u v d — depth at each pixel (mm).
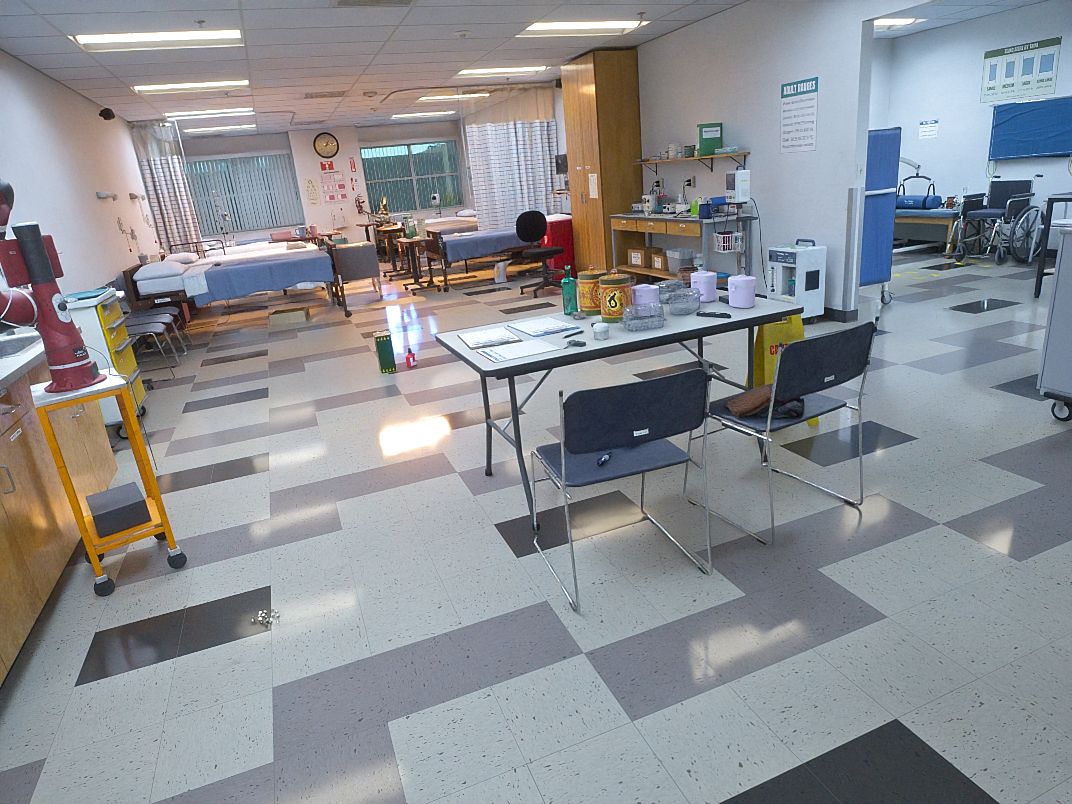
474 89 9872
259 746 1806
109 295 4398
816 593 2211
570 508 2929
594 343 2667
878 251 5775
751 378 3150
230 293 7315
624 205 8002
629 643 2067
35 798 1699
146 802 1662
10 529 2255
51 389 2447
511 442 2826
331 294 8750
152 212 9903
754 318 2847
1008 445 3105
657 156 7312
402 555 2685
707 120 6641
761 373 3708
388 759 1728
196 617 2404
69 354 2448
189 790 1686
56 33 4621
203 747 1819
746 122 6123
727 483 3013
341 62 6802
